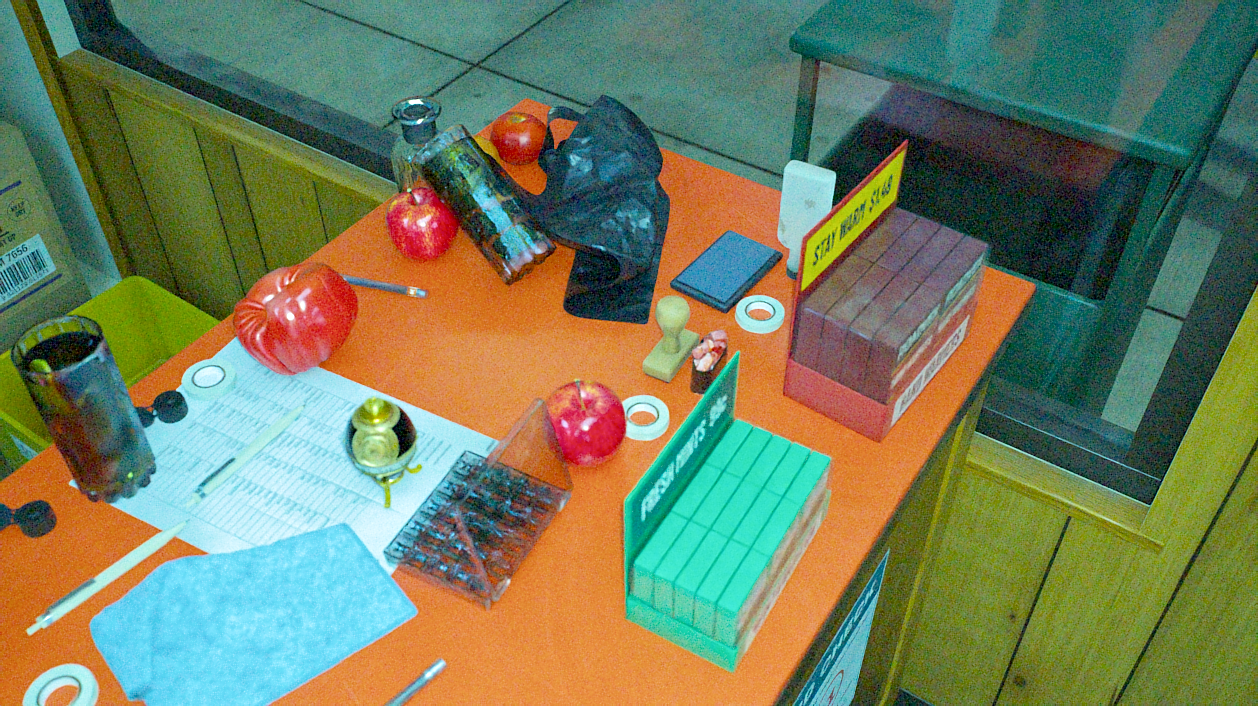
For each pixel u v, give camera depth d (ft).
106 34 6.819
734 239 4.020
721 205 4.232
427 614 2.983
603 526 3.183
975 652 5.344
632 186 4.031
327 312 3.481
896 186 3.548
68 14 6.853
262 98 6.326
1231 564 4.237
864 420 3.376
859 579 3.153
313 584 3.027
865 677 4.662
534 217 4.016
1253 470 3.955
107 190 7.571
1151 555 4.421
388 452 3.079
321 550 3.099
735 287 3.837
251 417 3.480
